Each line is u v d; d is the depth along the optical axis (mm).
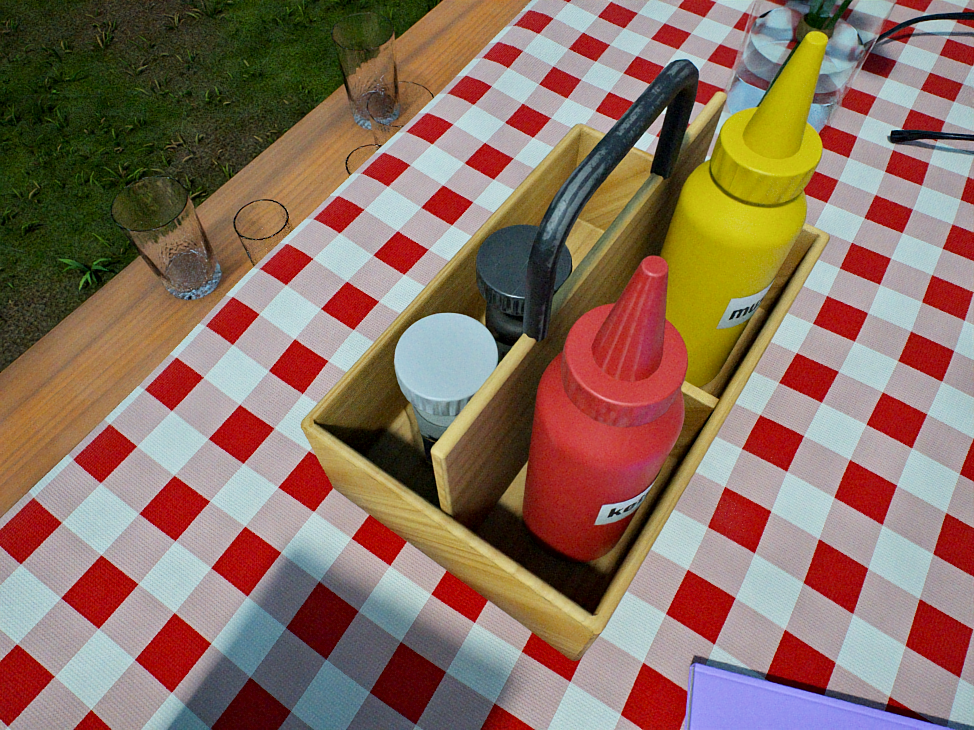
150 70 1703
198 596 330
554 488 262
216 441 371
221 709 305
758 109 252
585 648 281
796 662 313
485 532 339
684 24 559
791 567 335
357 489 318
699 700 296
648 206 294
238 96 1649
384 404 348
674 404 230
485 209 457
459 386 280
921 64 530
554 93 515
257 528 347
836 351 398
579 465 232
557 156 377
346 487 331
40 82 1683
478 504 309
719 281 295
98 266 1348
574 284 262
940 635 318
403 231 446
